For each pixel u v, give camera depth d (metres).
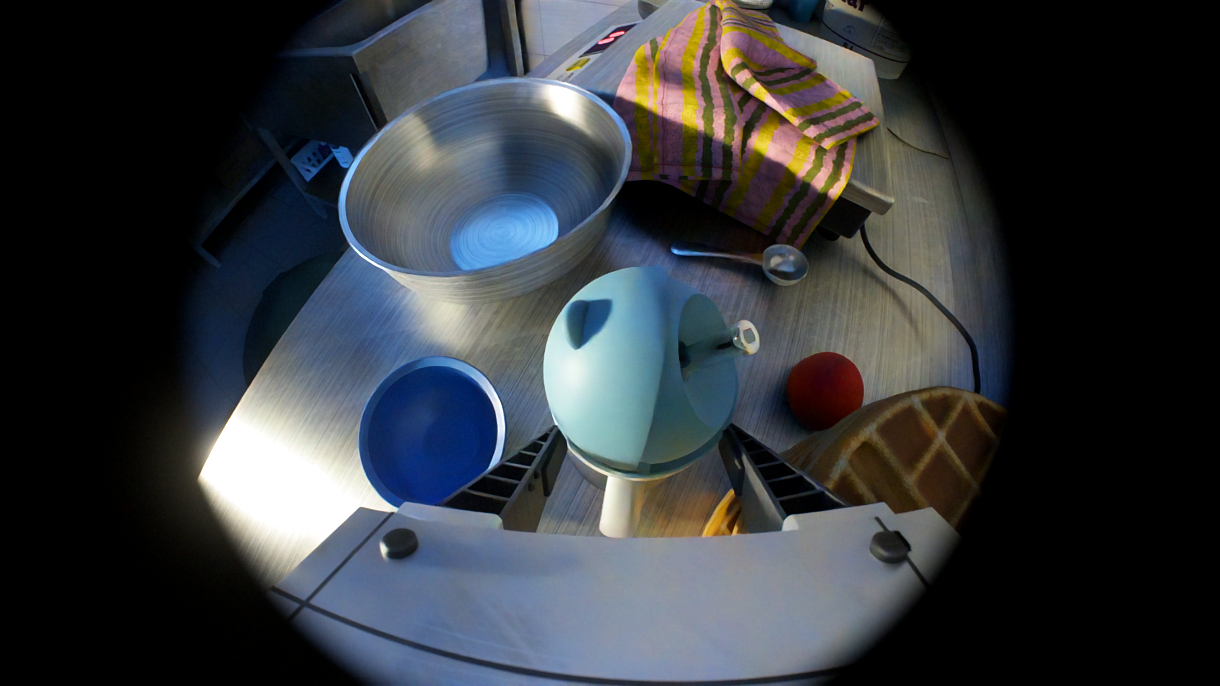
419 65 0.770
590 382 0.107
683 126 0.274
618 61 0.323
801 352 0.282
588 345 0.109
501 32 1.041
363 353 0.285
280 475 0.237
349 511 0.229
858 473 0.104
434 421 0.259
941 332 0.288
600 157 0.312
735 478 0.110
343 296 0.310
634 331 0.104
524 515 0.095
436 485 0.233
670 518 0.232
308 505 0.229
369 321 0.298
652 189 0.360
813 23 0.625
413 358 0.283
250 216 1.630
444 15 0.708
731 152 0.271
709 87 0.281
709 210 0.348
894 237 0.339
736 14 0.321
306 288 0.812
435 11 0.679
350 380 0.274
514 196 0.355
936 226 0.350
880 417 0.112
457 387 0.258
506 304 0.304
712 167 0.283
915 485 0.101
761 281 0.312
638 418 0.102
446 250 0.325
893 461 0.105
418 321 0.298
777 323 0.294
